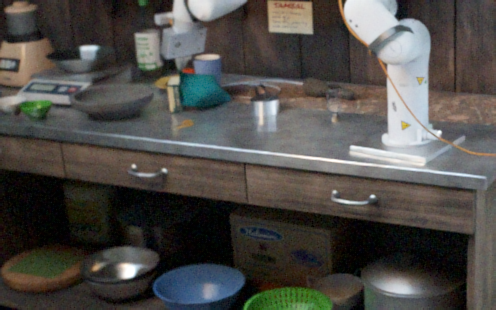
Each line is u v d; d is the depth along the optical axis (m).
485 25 2.659
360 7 2.052
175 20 2.424
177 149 2.322
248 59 2.978
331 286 2.851
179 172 2.361
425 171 2.095
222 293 2.840
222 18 2.959
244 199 2.317
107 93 2.648
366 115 2.527
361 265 3.089
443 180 2.087
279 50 2.926
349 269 2.960
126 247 2.964
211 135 2.368
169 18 2.444
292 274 2.910
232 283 2.831
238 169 2.291
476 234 2.150
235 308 2.800
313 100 2.680
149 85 2.888
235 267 2.993
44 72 2.793
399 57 2.069
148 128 2.435
